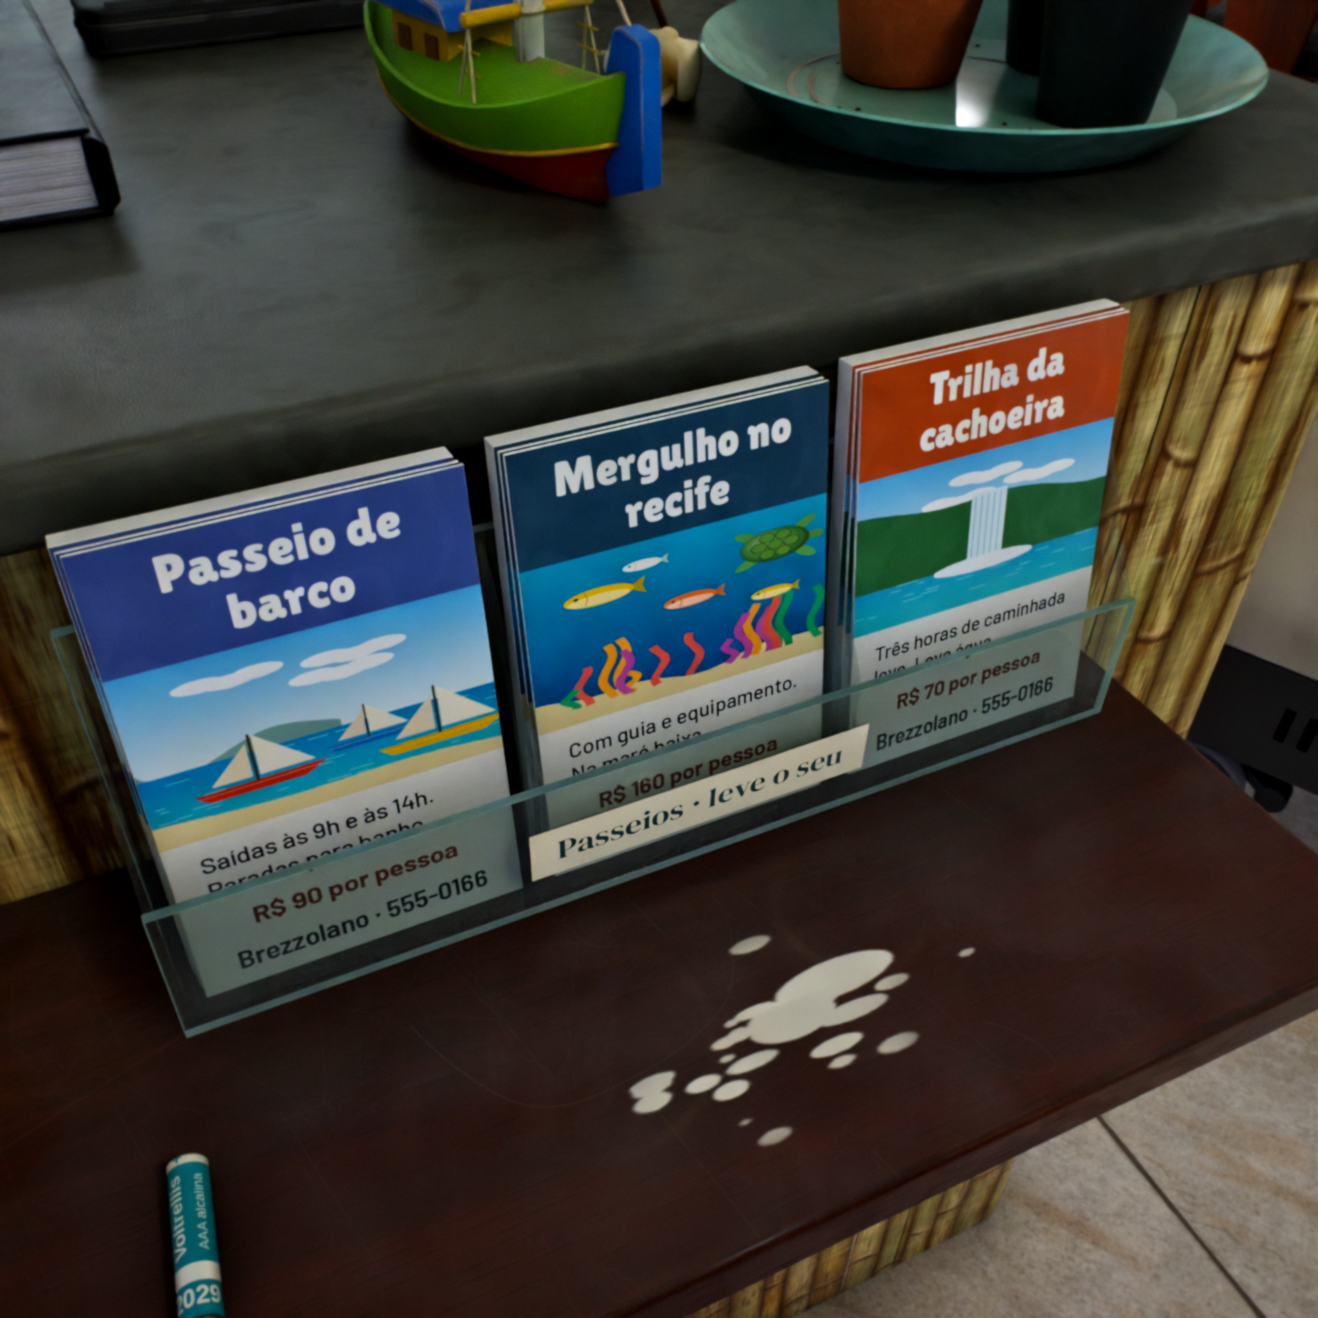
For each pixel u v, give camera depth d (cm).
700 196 43.8
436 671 35.7
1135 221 42.3
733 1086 35.8
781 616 40.1
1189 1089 112.0
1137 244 41.5
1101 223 42.2
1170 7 44.2
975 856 42.4
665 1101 35.5
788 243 40.7
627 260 39.6
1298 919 40.5
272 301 37.2
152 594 31.2
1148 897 41.1
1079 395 41.0
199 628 32.2
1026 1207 103.8
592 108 39.9
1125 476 52.3
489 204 43.1
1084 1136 108.5
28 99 42.4
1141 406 50.1
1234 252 43.4
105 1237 32.5
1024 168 44.8
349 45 57.5
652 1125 35.0
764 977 38.7
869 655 42.5
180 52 56.5
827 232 41.4
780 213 42.6
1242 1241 101.8
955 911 40.6
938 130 42.4
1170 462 53.1
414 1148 34.4
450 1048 36.7
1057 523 43.3
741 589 38.9
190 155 46.5
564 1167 34.0
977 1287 98.9
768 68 53.0
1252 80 47.2
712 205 43.1
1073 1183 105.4
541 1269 32.0
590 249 40.3
